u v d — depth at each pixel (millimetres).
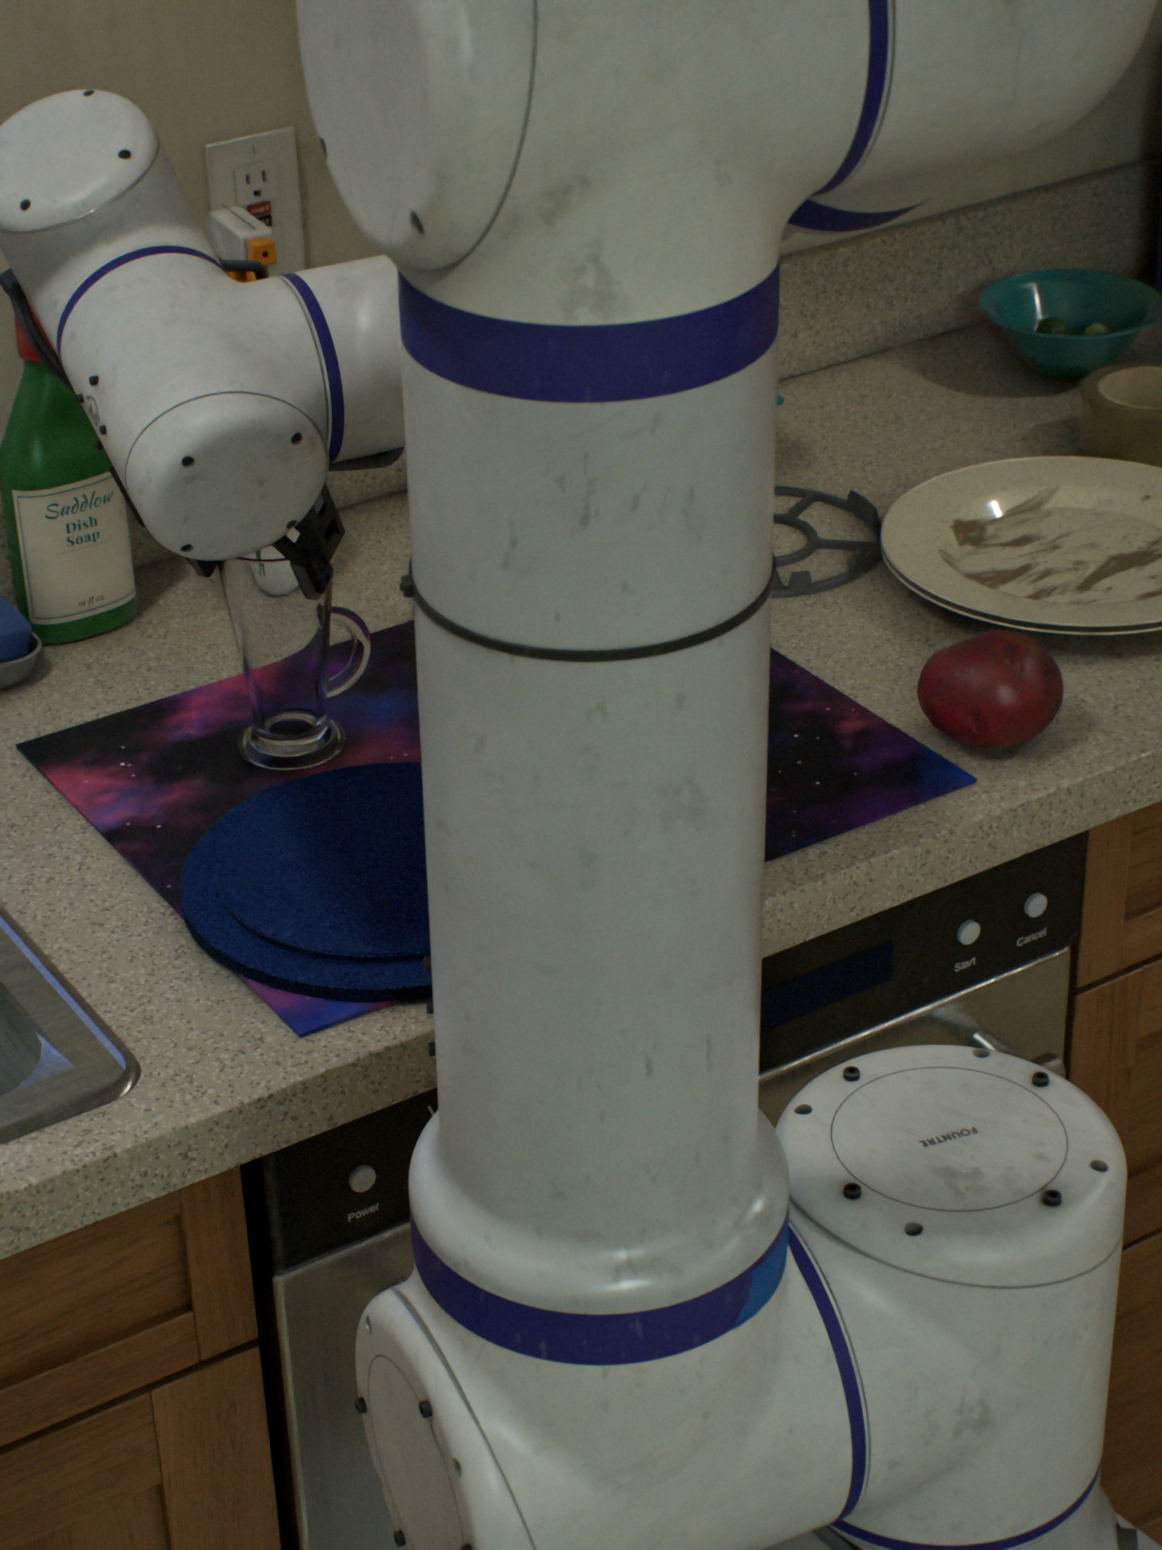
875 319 2350
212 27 1949
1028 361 2304
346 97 920
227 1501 1688
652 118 877
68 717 1892
